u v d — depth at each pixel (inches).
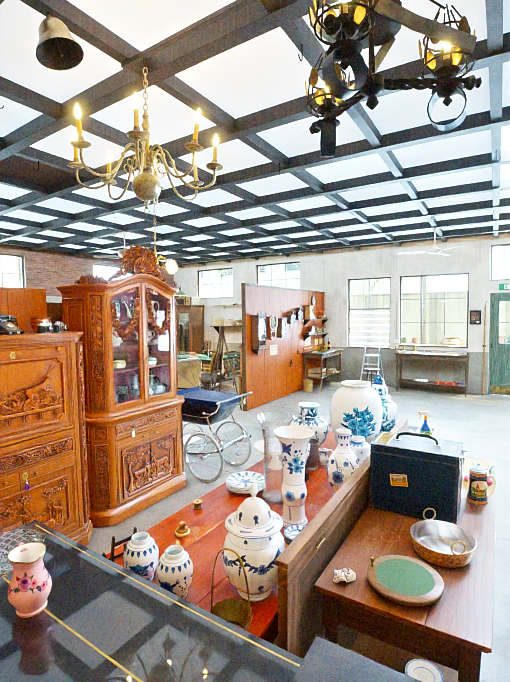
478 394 317.02
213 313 467.11
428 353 326.38
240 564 48.62
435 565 57.11
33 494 100.11
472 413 257.25
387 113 123.55
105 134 128.08
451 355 309.46
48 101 110.99
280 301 311.43
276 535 51.89
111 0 76.33
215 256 423.24
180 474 151.31
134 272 130.92
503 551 106.47
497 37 81.78
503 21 81.91
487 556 58.75
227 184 178.16
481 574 54.62
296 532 60.97
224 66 99.09
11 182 173.20
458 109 120.35
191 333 456.51
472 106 118.34
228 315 455.24
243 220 264.02
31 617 39.05
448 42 44.61
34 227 258.92
